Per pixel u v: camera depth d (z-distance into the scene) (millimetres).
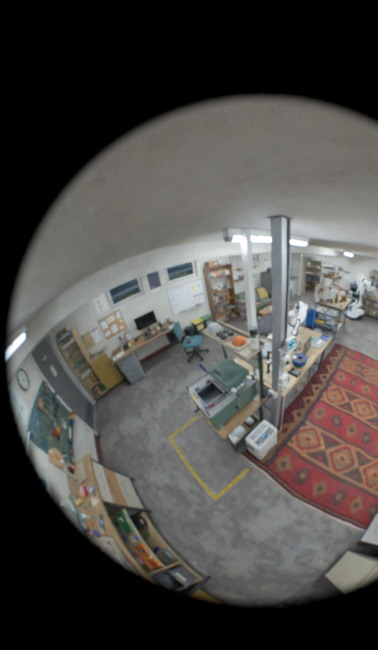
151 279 2669
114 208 122
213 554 515
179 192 201
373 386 2396
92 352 2006
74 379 1482
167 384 2658
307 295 6924
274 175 188
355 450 1542
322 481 1298
